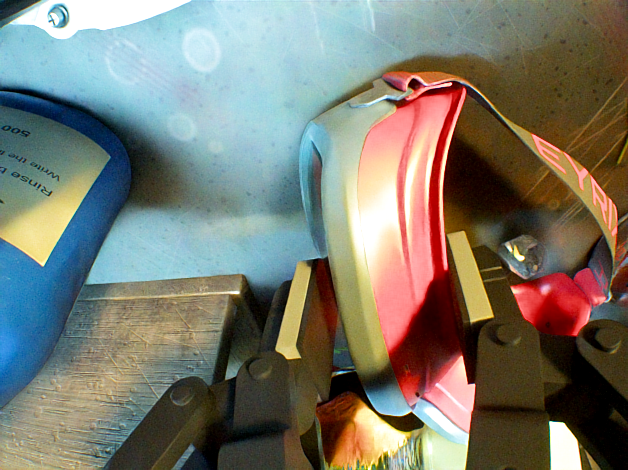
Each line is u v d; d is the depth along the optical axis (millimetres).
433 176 97
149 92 127
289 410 73
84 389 158
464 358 90
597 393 61
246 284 195
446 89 105
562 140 134
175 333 174
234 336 214
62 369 167
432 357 104
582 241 171
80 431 143
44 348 95
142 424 78
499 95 124
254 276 195
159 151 145
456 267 95
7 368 81
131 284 200
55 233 100
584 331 66
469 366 87
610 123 127
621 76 113
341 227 96
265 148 143
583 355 62
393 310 98
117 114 133
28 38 110
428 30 111
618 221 158
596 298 160
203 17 110
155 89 127
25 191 98
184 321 178
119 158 135
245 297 191
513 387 62
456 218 164
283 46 116
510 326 72
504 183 150
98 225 122
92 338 178
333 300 125
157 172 152
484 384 65
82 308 194
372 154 99
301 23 111
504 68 117
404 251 98
